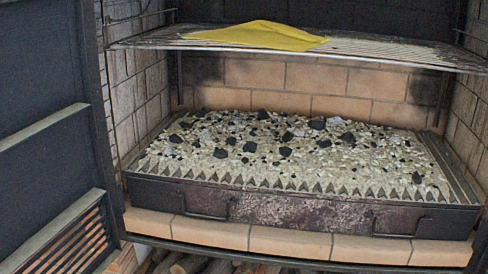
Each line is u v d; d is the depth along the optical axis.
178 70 1.291
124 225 0.961
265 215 0.903
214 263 1.167
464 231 0.818
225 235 0.903
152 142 1.064
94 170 0.823
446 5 1.019
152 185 0.931
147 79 1.132
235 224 0.927
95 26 0.726
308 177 0.885
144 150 1.045
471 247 0.806
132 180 0.937
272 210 0.892
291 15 1.139
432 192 0.829
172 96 1.345
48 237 0.644
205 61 1.262
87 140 0.784
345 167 0.896
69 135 0.727
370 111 1.230
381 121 1.233
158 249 1.255
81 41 0.695
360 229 0.870
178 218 0.943
